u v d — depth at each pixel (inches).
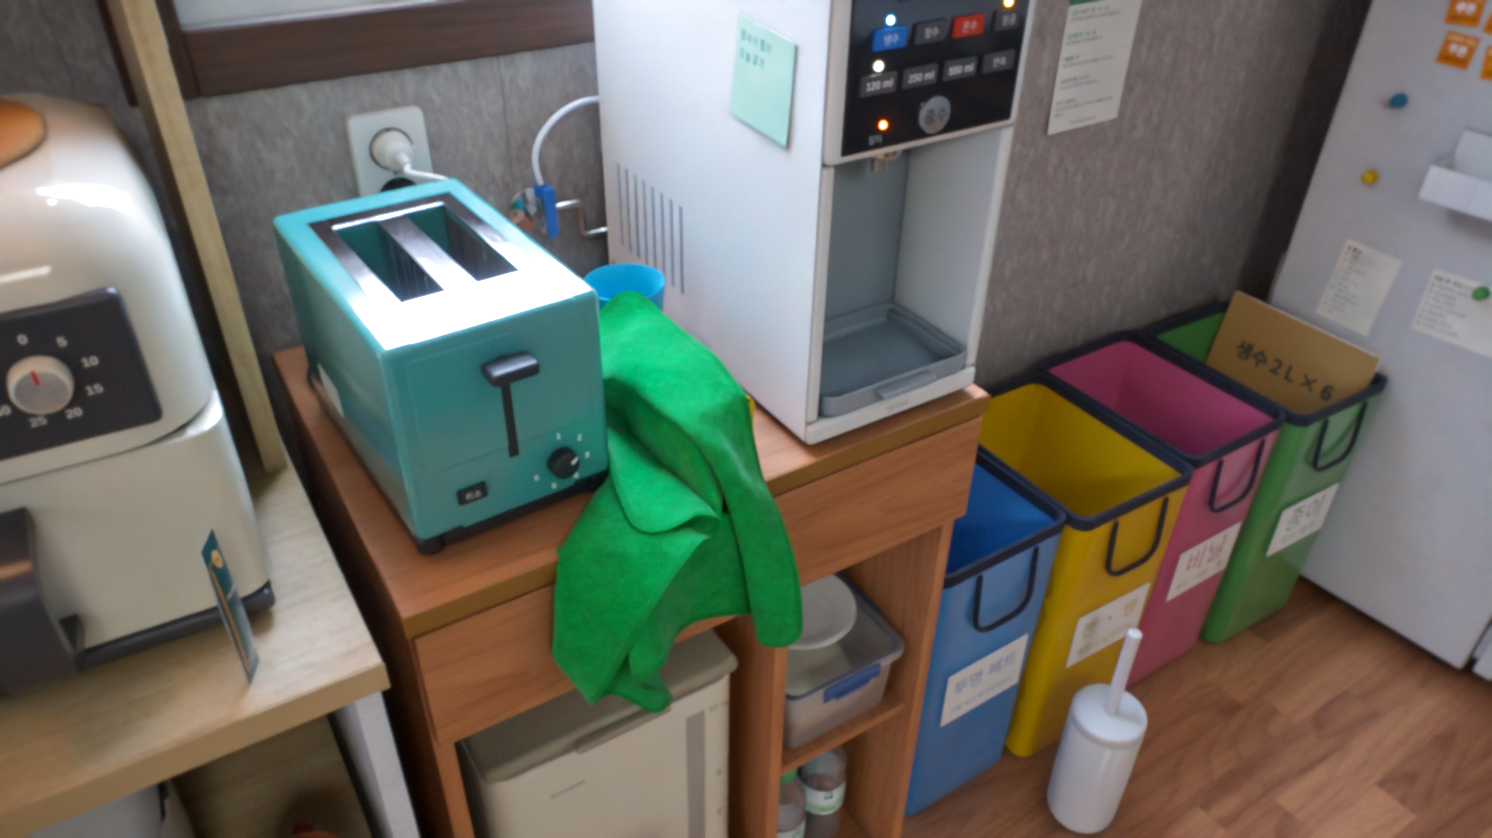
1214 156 69.00
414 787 43.67
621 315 35.61
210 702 26.14
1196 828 61.36
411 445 27.97
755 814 47.98
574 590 30.55
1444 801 63.13
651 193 39.15
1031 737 64.08
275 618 28.55
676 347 33.53
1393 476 69.58
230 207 37.49
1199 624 71.45
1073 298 68.27
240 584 27.51
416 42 37.89
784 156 30.84
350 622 28.47
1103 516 54.23
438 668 30.19
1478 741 66.85
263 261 39.05
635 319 35.37
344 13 36.18
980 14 29.39
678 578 32.01
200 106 35.39
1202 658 72.37
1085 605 58.38
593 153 44.26
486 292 28.84
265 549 28.13
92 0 32.35
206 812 40.44
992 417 65.62
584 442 31.53
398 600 29.19
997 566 52.10
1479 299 61.27
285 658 27.37
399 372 26.71
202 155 36.16
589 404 30.91
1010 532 58.25
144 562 25.81
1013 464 69.48
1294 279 70.70
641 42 36.36
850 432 36.23
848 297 38.75
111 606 25.95
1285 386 71.13
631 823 42.66
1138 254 69.82
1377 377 66.23
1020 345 67.65
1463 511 66.63
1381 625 75.23
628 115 38.92
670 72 35.23
